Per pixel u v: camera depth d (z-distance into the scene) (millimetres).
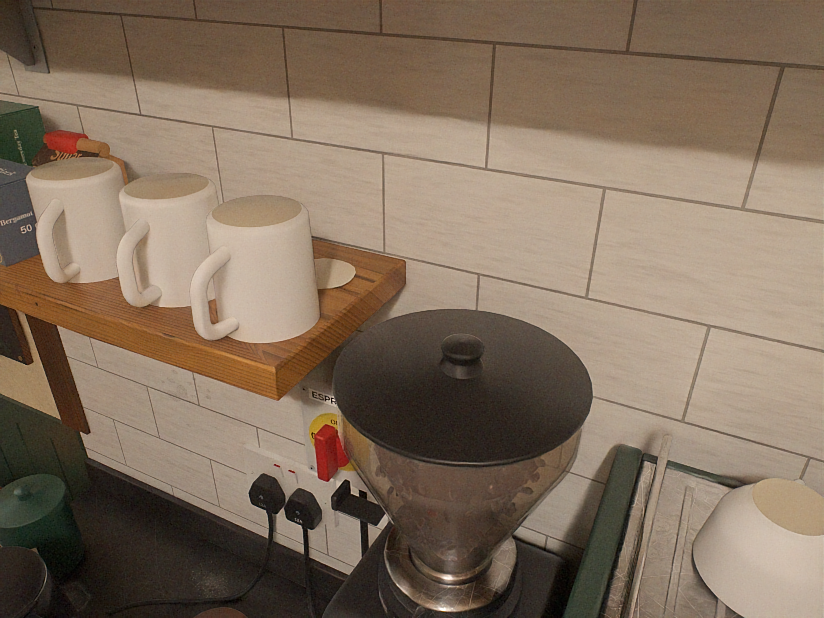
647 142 477
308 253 487
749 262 483
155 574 984
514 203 547
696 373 543
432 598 514
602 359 577
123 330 520
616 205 509
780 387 516
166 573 986
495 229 566
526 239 557
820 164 434
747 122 442
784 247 468
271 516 903
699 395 550
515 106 509
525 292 581
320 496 850
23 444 1223
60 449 1159
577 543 692
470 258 591
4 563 736
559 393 439
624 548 462
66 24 686
